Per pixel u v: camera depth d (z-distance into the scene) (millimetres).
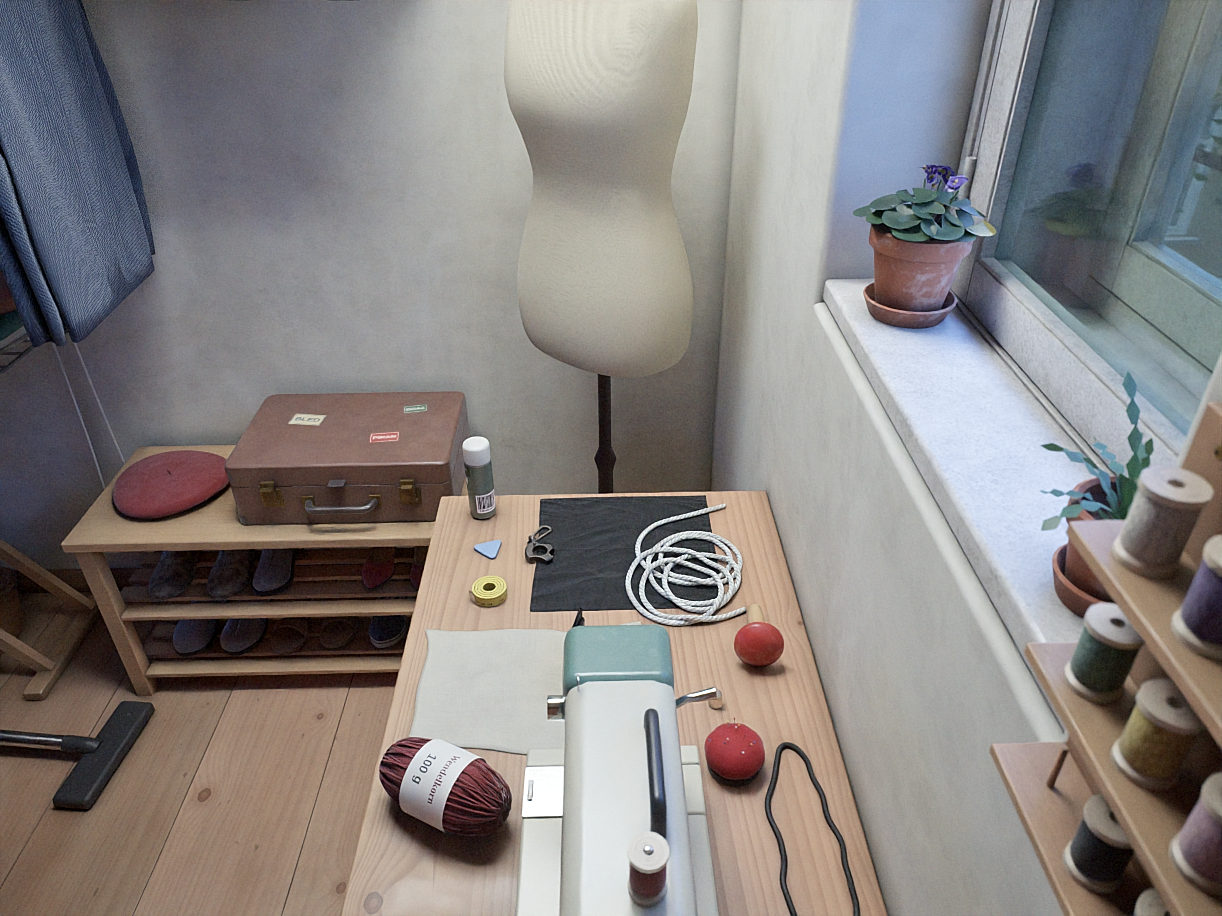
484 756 1034
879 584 891
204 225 1867
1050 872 453
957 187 922
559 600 1257
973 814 672
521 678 1134
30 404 2093
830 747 1042
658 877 587
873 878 905
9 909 1658
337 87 1724
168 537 1837
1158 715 380
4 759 1942
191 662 2086
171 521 1883
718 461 2097
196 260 1909
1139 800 393
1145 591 387
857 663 974
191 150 1782
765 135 1446
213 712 2049
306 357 2043
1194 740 384
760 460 1544
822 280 1123
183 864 1732
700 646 1181
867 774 944
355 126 1765
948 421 825
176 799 1855
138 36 1666
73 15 1543
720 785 999
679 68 1329
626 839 643
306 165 1804
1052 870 453
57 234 1466
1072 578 606
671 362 1606
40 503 2251
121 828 1799
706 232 1902
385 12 1654
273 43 1678
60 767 1924
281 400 2015
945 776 726
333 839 1775
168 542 1827
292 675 2144
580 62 1314
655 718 699
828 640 1098
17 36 1391
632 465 2230
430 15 1658
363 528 1859
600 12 1288
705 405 2139
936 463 767
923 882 782
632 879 596
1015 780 498
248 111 1744
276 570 2021
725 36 1691
